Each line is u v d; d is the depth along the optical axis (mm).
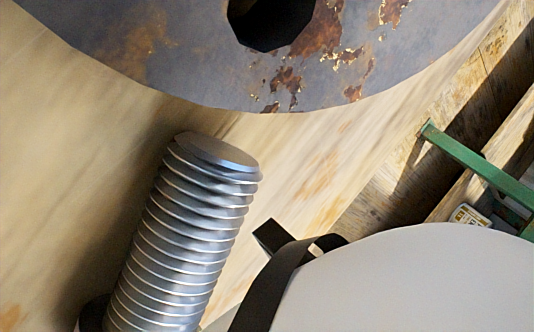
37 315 93
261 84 80
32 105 71
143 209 98
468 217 1582
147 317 86
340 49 88
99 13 56
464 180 1527
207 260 87
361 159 142
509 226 1963
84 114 78
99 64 75
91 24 56
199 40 68
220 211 85
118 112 82
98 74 76
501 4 148
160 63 66
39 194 80
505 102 1982
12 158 73
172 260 85
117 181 90
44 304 93
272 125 110
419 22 99
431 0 98
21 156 74
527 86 2054
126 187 92
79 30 56
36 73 69
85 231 91
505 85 1892
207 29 68
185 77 70
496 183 1429
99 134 82
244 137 106
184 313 88
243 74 77
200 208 83
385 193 1705
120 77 79
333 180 138
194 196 82
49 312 95
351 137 133
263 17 86
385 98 133
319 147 126
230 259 127
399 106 140
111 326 89
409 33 99
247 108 81
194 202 83
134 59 63
